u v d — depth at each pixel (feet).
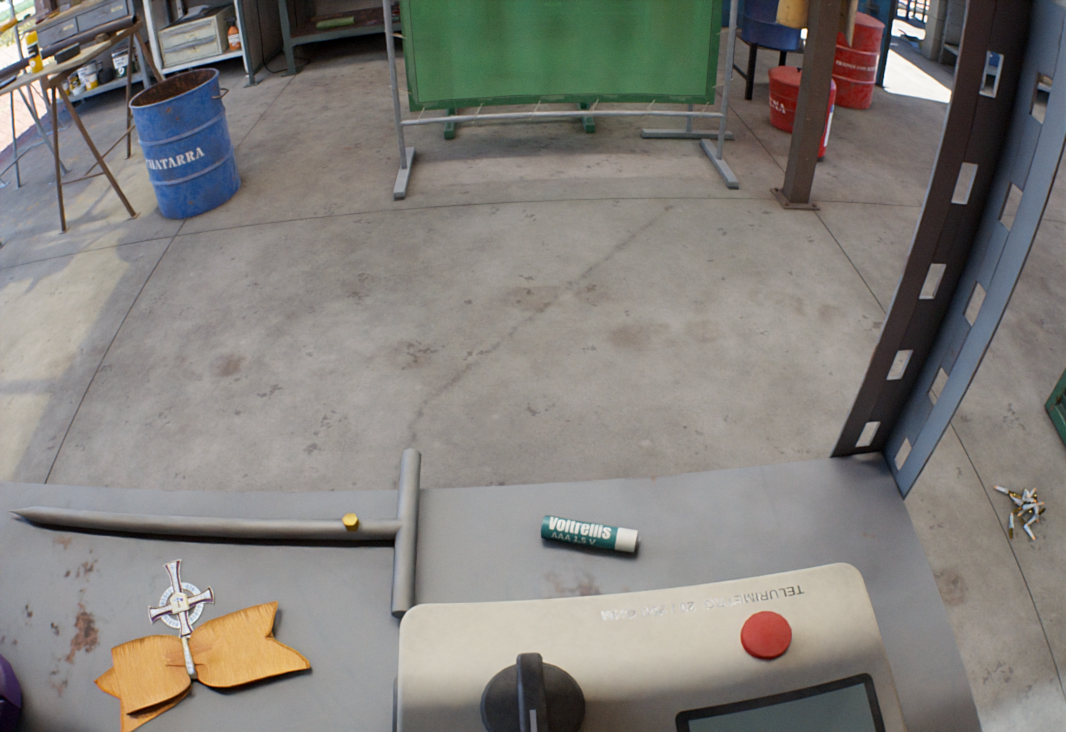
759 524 0.978
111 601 0.852
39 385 5.368
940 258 0.790
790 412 5.030
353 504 1.021
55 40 10.605
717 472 1.057
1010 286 0.692
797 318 5.892
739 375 5.351
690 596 0.694
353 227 7.184
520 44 7.041
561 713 0.583
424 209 7.415
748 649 0.633
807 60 6.335
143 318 6.108
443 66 7.163
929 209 0.735
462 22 6.789
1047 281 6.491
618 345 5.644
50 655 0.755
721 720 0.579
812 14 5.955
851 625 0.647
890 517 0.966
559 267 6.498
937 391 5.141
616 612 0.683
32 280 6.879
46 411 5.097
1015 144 0.633
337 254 6.786
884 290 6.236
